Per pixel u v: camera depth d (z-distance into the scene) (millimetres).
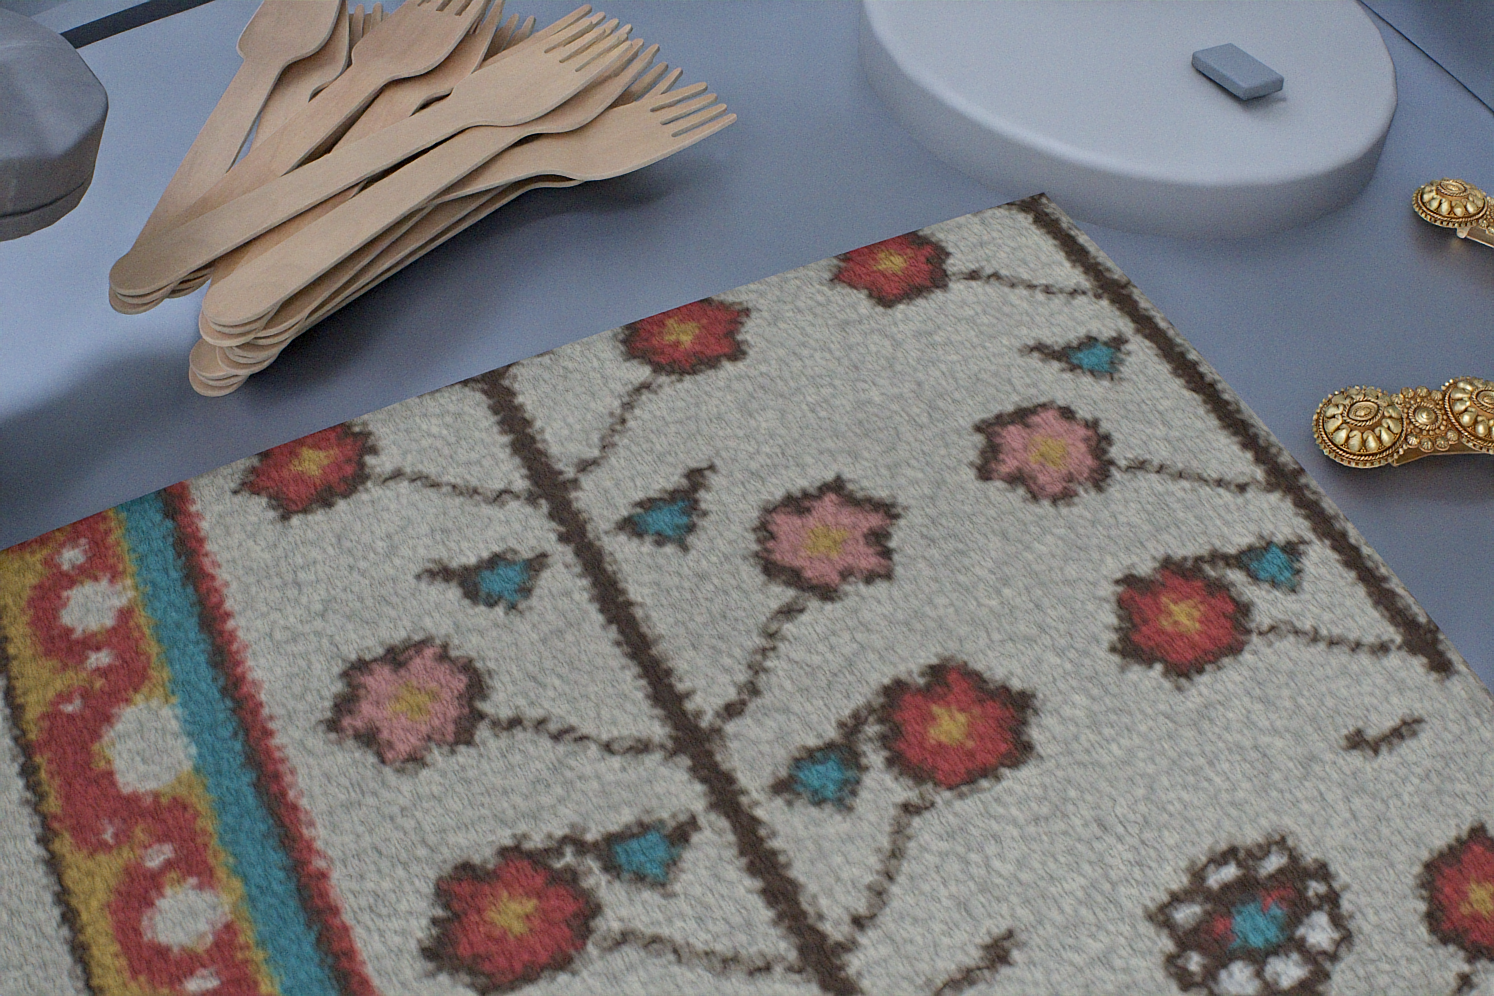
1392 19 486
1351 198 422
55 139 292
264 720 294
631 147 401
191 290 359
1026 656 309
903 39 425
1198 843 281
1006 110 404
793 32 464
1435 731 297
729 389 354
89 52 460
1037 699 302
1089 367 362
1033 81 414
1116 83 415
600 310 382
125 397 360
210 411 358
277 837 278
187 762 287
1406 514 346
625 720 297
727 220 405
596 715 298
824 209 408
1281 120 409
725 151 424
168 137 428
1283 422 363
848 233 402
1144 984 263
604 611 314
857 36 463
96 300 383
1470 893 272
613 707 299
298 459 338
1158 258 400
